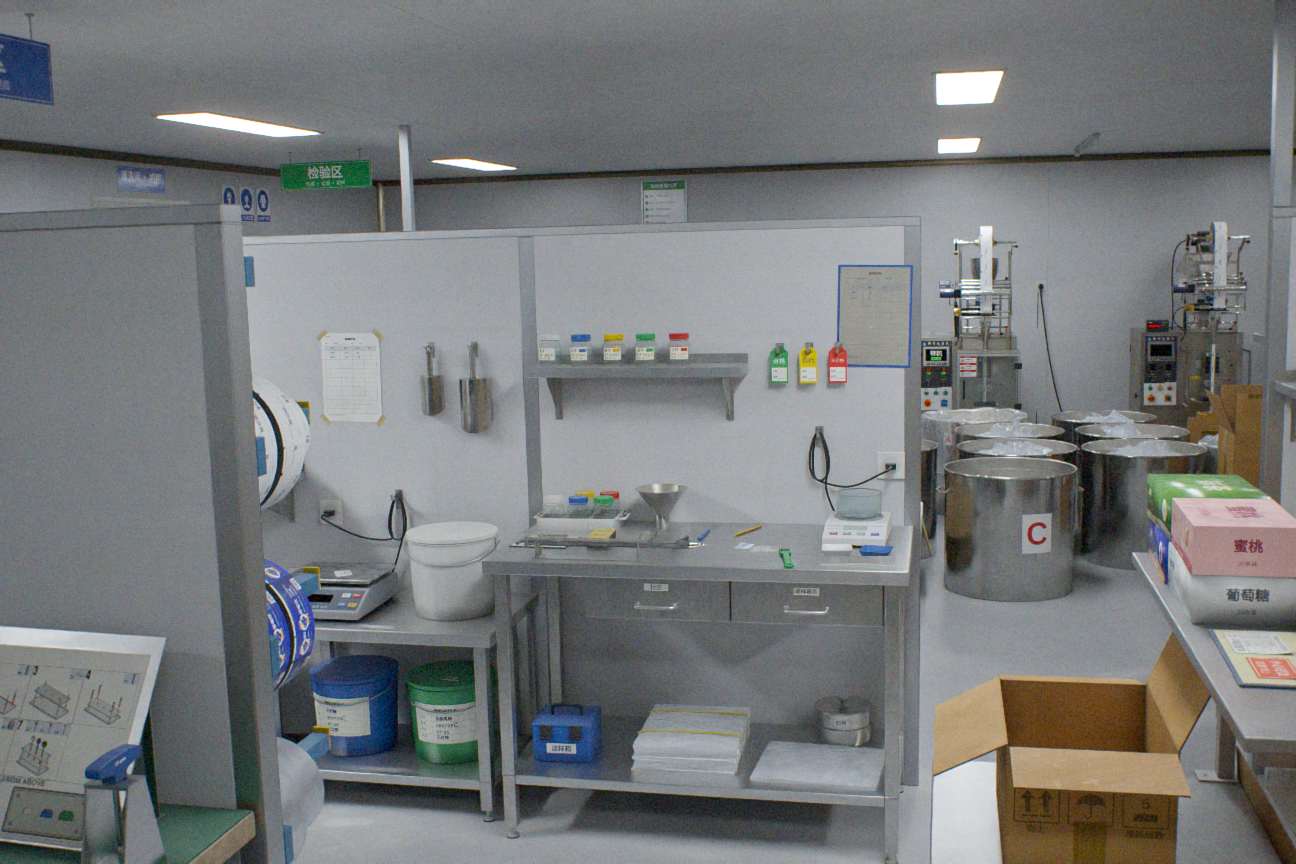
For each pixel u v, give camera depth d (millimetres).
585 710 4097
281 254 4452
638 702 4403
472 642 3952
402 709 4592
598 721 4093
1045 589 6401
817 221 4061
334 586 4221
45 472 2134
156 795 2088
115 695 2053
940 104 6425
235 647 2103
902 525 4136
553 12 3804
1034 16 4043
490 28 4043
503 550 3927
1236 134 8686
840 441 4141
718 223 4126
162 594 2119
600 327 4253
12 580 2177
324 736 2732
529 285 4283
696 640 4331
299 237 4429
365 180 8280
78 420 2108
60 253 2073
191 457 2073
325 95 5559
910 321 4041
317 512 4556
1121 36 4463
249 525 2090
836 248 4061
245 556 2079
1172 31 4370
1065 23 4181
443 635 3969
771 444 4188
